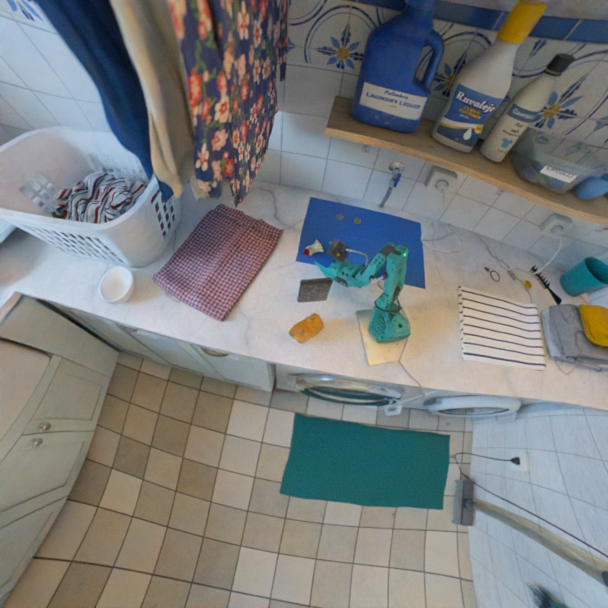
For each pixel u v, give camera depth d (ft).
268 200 3.079
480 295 2.763
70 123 2.606
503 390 2.333
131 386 4.722
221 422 4.666
